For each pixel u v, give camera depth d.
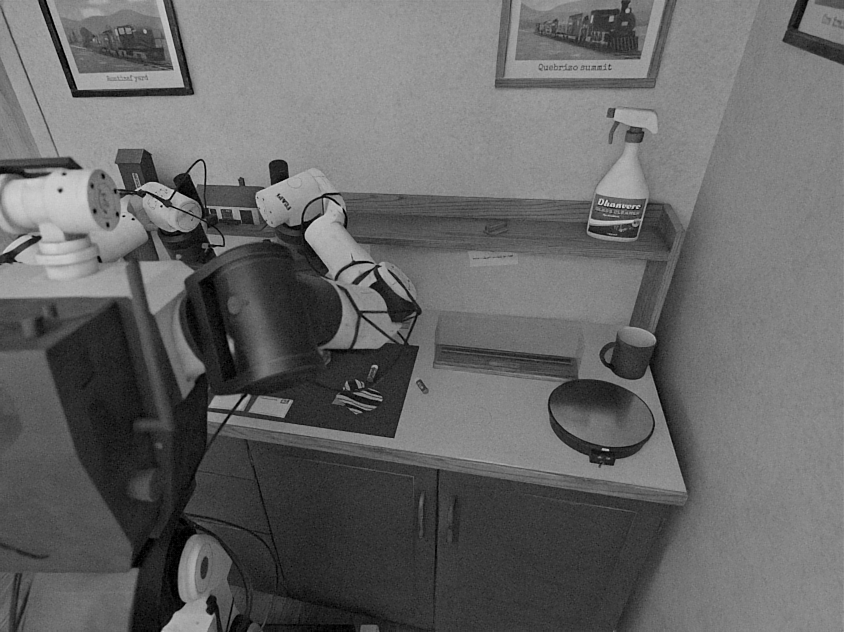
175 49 1.238
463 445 1.048
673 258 1.085
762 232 0.856
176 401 0.546
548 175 1.210
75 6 1.247
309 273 1.064
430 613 1.413
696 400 1.055
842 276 0.648
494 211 1.262
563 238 1.163
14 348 0.406
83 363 0.453
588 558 1.114
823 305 0.679
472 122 1.184
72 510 0.484
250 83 1.256
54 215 0.538
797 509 0.692
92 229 0.555
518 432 1.068
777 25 0.874
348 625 1.421
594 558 1.109
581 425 1.016
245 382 0.523
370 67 1.170
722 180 1.034
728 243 0.979
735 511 0.855
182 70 1.262
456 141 1.216
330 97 1.229
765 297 0.827
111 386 0.490
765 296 0.827
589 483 0.965
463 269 1.370
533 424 1.084
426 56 1.131
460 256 1.351
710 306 1.032
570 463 0.996
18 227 0.565
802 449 0.694
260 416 1.144
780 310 0.780
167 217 0.988
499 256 1.324
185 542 0.724
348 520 1.250
